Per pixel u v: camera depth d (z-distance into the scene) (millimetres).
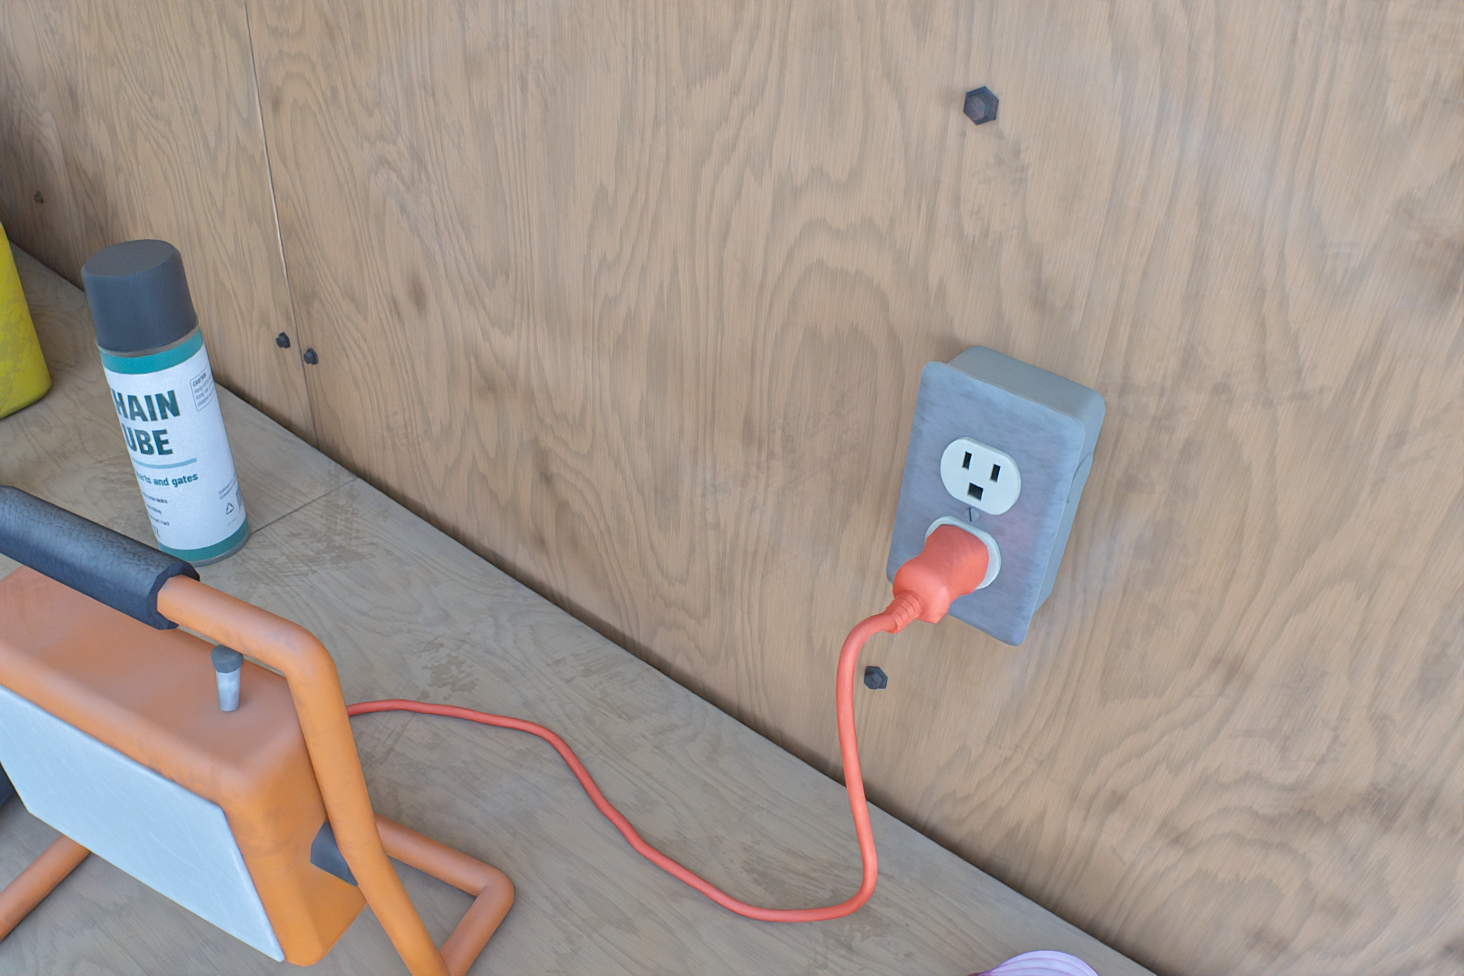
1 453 827
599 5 483
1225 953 501
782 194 469
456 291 655
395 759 608
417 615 706
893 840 583
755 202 480
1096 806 514
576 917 534
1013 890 560
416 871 549
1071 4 352
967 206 415
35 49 922
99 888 522
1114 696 477
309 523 777
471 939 502
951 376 416
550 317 609
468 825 575
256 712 376
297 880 391
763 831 584
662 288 542
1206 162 349
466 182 602
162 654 396
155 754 363
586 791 599
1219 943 501
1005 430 410
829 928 537
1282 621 407
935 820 595
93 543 351
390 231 672
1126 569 444
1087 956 528
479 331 659
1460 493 341
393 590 724
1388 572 370
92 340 984
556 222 570
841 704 398
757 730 663
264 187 751
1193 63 336
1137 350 397
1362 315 338
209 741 364
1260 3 314
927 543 444
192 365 658
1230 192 348
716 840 578
